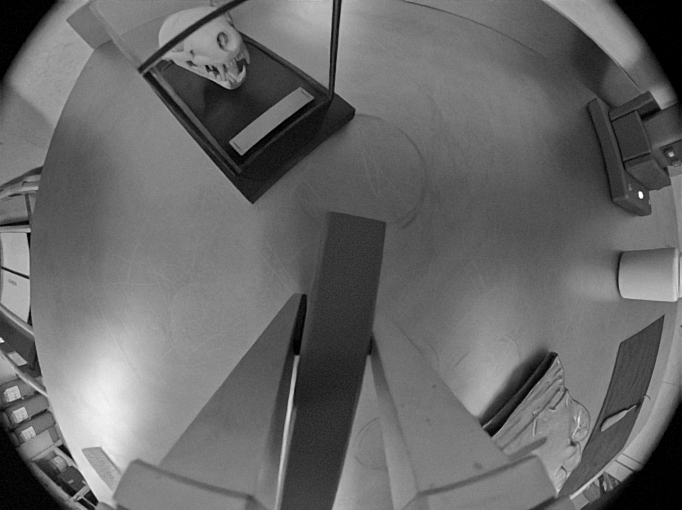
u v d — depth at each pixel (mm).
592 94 139
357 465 109
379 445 110
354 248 70
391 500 108
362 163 117
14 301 366
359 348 64
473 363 115
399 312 114
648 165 80
